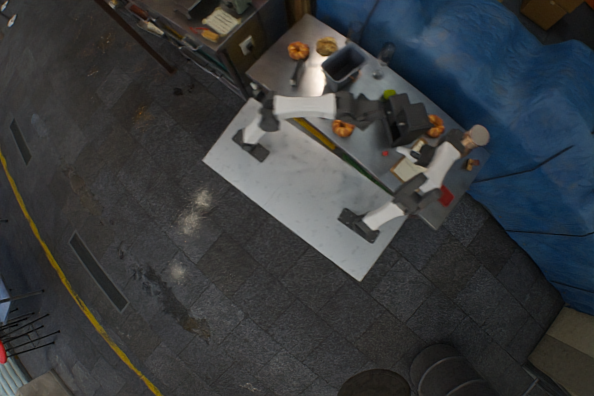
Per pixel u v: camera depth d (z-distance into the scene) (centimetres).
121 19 127.8
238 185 109.9
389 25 99.4
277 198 108.0
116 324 188.7
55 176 206.3
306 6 120.9
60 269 198.2
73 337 192.5
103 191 198.4
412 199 66.3
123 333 187.6
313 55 112.3
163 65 186.3
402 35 99.4
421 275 170.4
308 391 170.9
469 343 162.3
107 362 187.3
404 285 171.1
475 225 169.1
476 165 95.9
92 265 196.8
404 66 113.5
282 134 109.8
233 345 178.7
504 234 166.1
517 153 97.9
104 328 189.7
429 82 109.5
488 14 89.4
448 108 114.8
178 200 190.7
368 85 108.9
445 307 166.8
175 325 183.8
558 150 81.2
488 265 165.8
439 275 169.1
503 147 103.3
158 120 197.8
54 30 227.4
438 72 100.0
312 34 113.3
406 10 91.1
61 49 221.3
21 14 246.6
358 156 107.1
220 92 194.3
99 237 195.7
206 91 195.5
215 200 187.9
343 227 104.6
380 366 167.8
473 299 165.0
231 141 111.7
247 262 182.3
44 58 224.3
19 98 224.4
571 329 133.2
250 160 110.2
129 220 193.8
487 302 163.6
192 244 187.1
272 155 109.5
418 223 173.4
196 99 195.8
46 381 175.2
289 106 66.6
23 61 230.8
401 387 164.3
